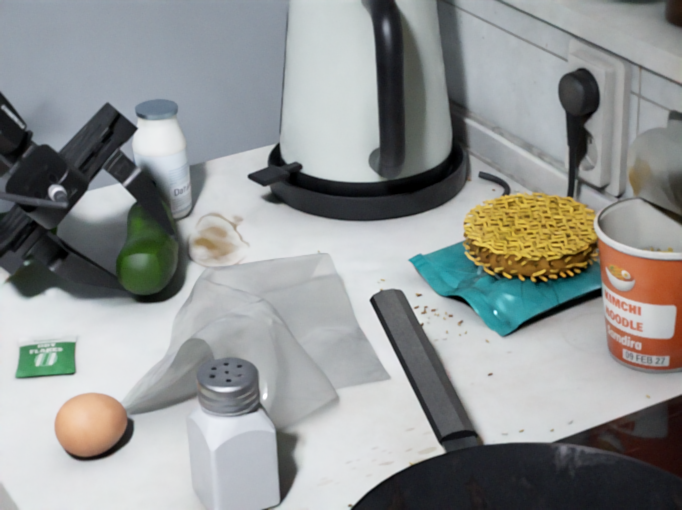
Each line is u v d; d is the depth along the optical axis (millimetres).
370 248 1399
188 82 1599
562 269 1280
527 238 1288
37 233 1277
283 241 1416
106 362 1247
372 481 1099
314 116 1433
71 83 1537
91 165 1278
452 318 1289
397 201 1439
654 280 1162
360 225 1439
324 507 1075
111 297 1337
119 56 1551
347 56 1400
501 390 1194
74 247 1419
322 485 1097
